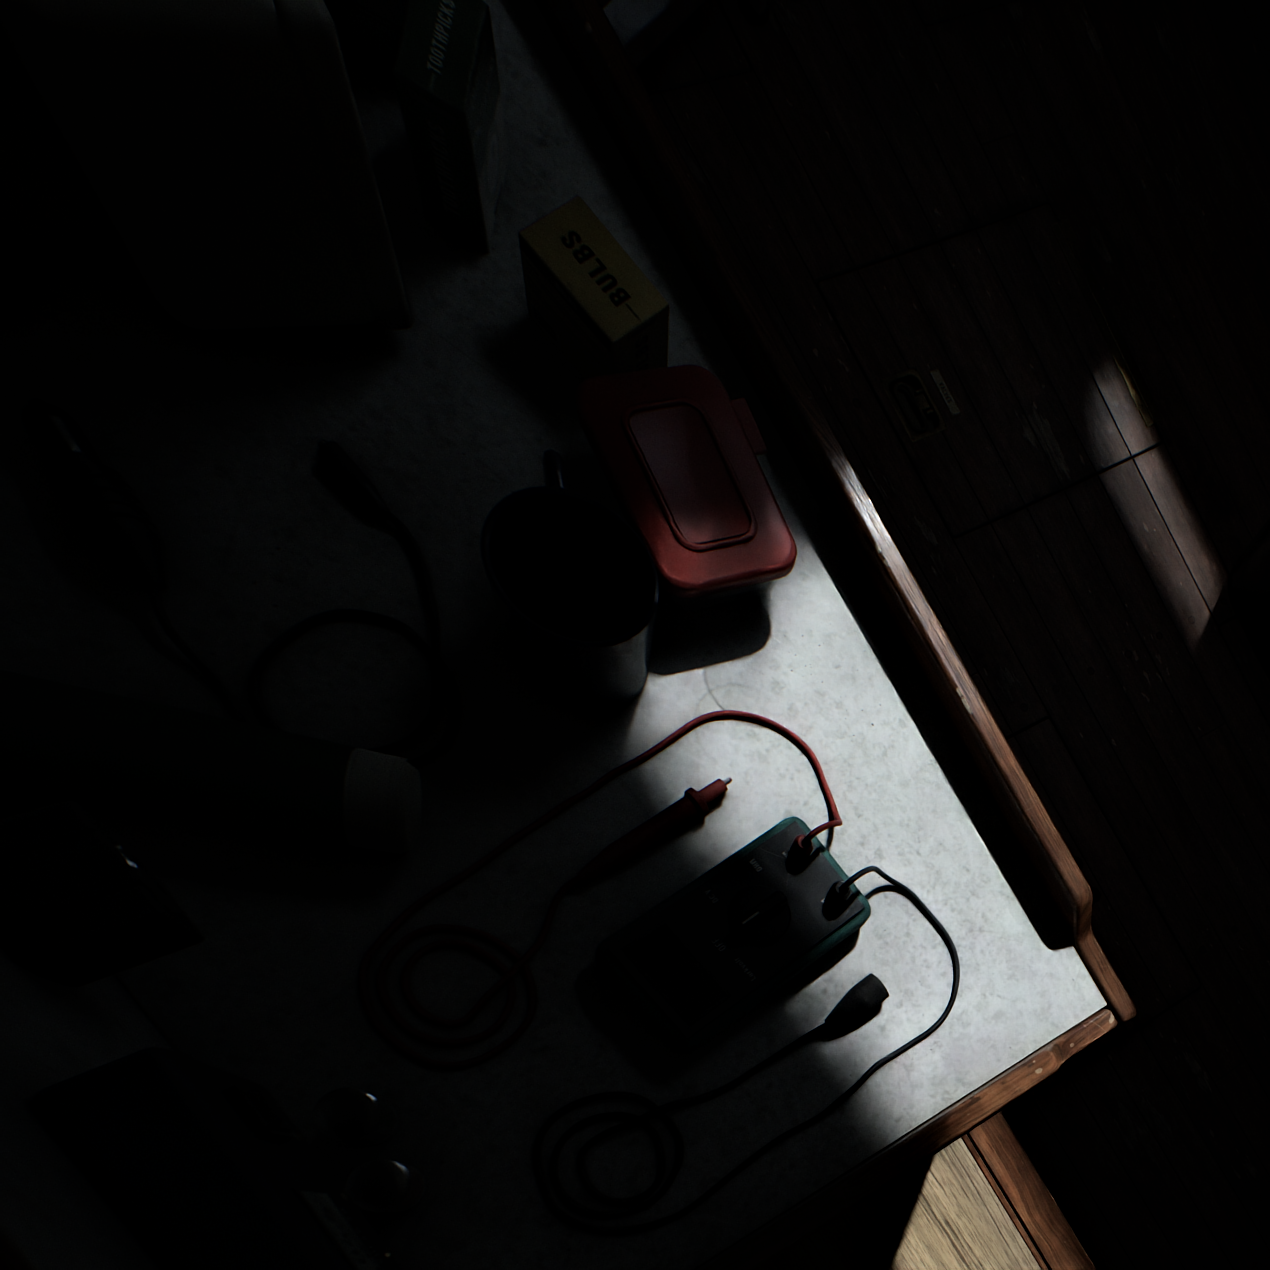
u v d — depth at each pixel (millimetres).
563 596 679
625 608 681
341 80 537
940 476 1695
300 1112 607
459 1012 637
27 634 596
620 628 688
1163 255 1879
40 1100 381
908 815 746
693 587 667
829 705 735
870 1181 672
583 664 618
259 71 524
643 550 615
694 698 704
